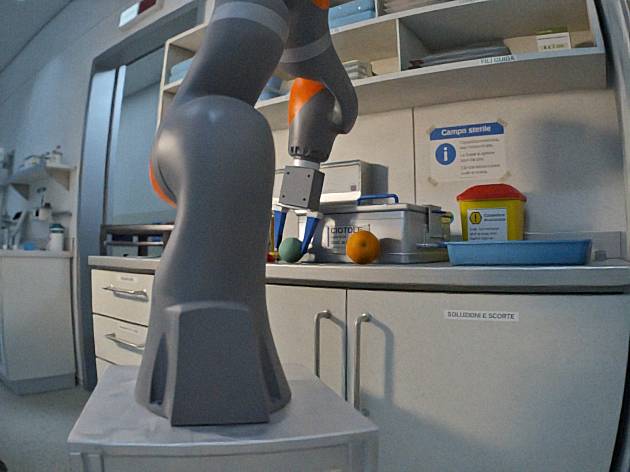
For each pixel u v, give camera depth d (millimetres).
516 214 1138
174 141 591
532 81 1149
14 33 3458
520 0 1035
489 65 1069
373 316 896
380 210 1019
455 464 783
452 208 1381
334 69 939
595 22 905
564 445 675
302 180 1043
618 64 821
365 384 898
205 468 472
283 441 502
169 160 598
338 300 940
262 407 550
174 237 592
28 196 3233
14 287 2281
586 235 1143
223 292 593
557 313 707
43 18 3323
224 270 592
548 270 709
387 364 874
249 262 616
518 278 737
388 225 1004
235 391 540
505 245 808
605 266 657
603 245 1114
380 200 1514
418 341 843
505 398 744
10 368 2194
